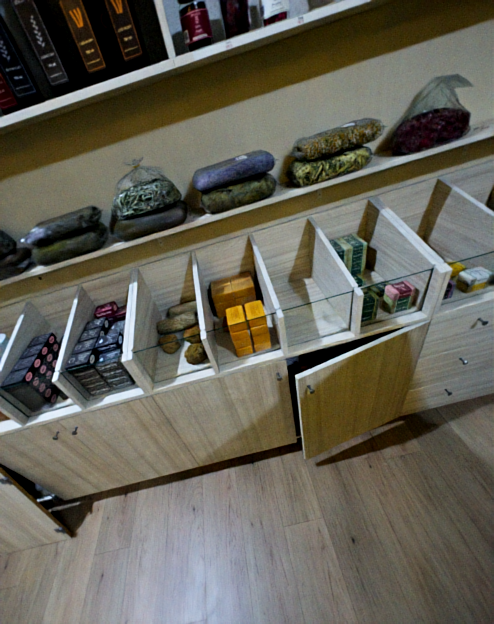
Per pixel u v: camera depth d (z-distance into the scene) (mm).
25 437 1036
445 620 889
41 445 1081
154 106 840
